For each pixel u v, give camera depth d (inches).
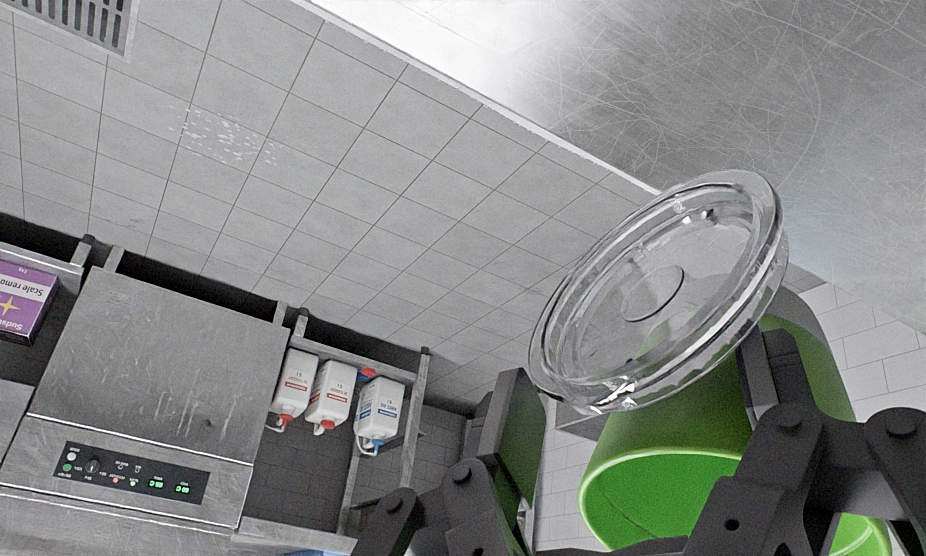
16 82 66.25
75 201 85.03
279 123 67.05
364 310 103.70
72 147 74.80
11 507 76.04
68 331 85.34
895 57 10.76
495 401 7.25
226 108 65.99
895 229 14.67
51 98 67.77
